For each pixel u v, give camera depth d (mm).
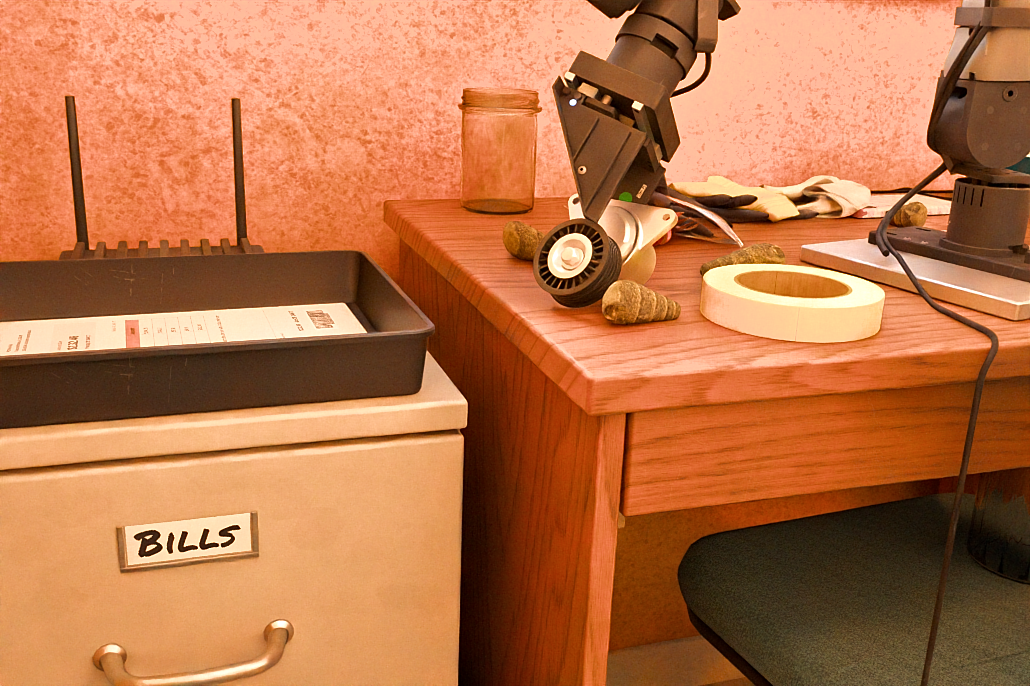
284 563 701
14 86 1017
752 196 989
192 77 1067
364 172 1155
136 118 1061
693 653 1511
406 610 744
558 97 732
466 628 949
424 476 716
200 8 1050
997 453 729
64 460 632
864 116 1345
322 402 695
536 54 1178
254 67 1084
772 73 1283
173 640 692
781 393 633
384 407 692
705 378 611
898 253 812
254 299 898
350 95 1124
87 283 849
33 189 1050
